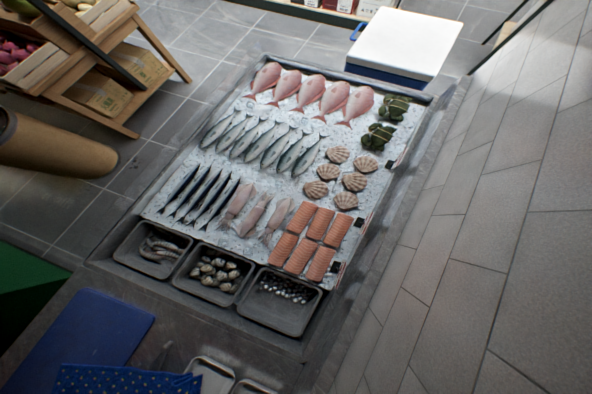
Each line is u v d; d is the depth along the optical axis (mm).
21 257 1336
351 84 870
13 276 1155
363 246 635
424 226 447
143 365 557
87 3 1190
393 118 798
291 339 617
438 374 241
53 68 1116
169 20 2193
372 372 345
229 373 543
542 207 237
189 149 777
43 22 1005
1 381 555
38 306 1202
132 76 1416
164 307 598
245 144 766
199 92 1896
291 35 2081
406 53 899
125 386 532
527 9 2106
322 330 571
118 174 1669
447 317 272
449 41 914
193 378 529
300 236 687
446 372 234
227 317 613
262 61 890
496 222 283
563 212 214
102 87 1433
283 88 843
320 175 732
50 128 1276
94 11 1139
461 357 228
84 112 1340
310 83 836
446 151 551
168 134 1770
